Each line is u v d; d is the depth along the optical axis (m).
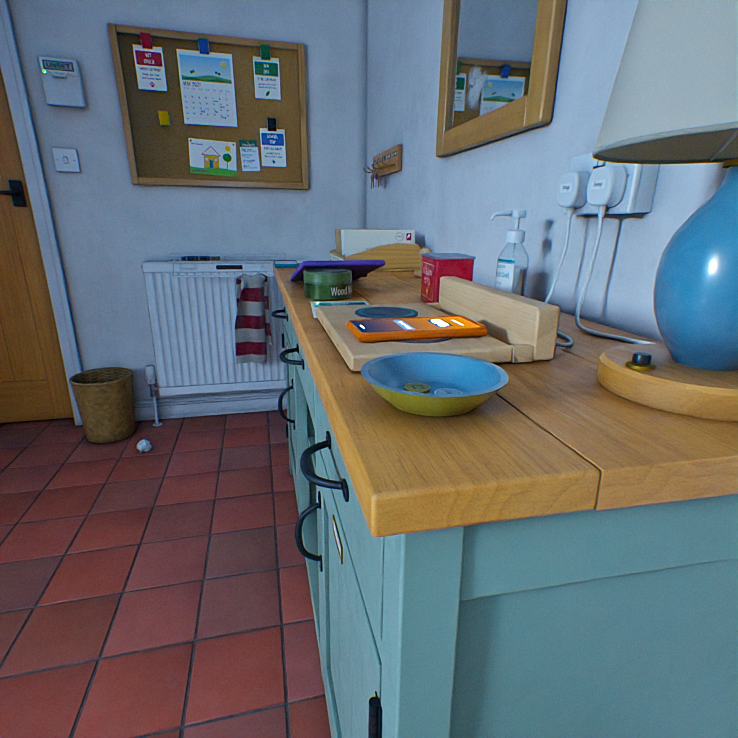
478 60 1.085
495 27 1.007
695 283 0.394
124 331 2.217
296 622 1.189
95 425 2.066
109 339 2.213
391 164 1.728
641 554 0.369
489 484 0.289
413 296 0.973
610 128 0.389
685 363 0.433
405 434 0.350
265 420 2.351
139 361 2.271
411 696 0.354
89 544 1.465
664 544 0.371
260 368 2.273
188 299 2.110
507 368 0.508
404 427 0.362
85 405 2.033
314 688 1.025
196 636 1.151
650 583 0.392
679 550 0.376
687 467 0.319
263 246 2.239
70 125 1.946
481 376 0.426
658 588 0.396
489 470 0.302
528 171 0.935
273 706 0.991
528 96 0.878
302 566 1.373
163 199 2.092
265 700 1.001
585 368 0.510
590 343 0.613
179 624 1.182
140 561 1.393
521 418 0.381
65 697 1.012
